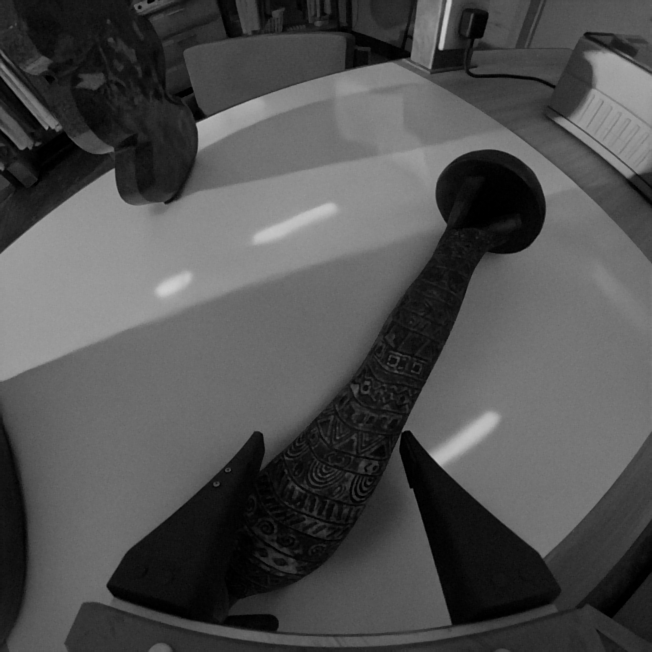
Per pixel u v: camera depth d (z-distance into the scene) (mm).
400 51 1499
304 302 191
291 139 264
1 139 759
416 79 310
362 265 199
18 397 183
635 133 183
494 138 250
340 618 117
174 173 223
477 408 156
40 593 120
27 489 152
